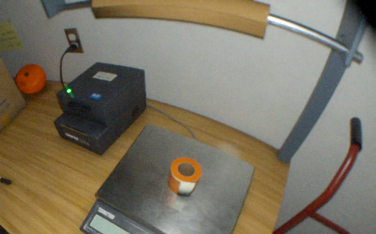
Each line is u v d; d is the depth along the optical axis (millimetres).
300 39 167
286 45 207
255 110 404
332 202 323
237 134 485
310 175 361
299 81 238
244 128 478
